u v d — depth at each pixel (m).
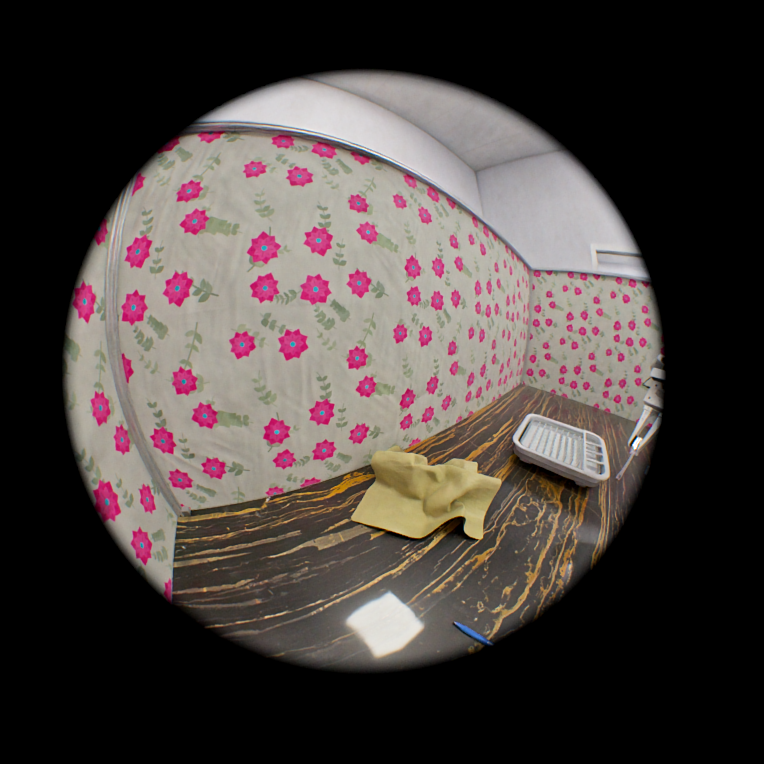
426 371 0.581
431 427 0.668
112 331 0.156
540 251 1.239
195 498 0.301
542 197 0.973
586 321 0.732
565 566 0.134
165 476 0.258
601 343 0.658
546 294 0.948
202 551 0.209
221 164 0.184
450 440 0.651
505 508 0.337
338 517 0.369
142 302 0.193
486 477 0.350
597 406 0.703
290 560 0.252
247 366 0.330
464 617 0.129
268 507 0.371
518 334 1.000
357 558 0.271
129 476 0.157
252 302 0.309
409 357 0.531
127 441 0.182
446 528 0.324
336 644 0.106
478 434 0.671
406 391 0.555
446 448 0.609
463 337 0.652
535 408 0.828
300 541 0.299
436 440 0.658
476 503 0.348
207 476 0.315
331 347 0.410
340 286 0.388
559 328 0.915
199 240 0.224
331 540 0.309
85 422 0.089
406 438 0.608
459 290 0.590
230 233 0.251
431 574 0.226
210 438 0.312
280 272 0.321
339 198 0.330
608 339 0.609
